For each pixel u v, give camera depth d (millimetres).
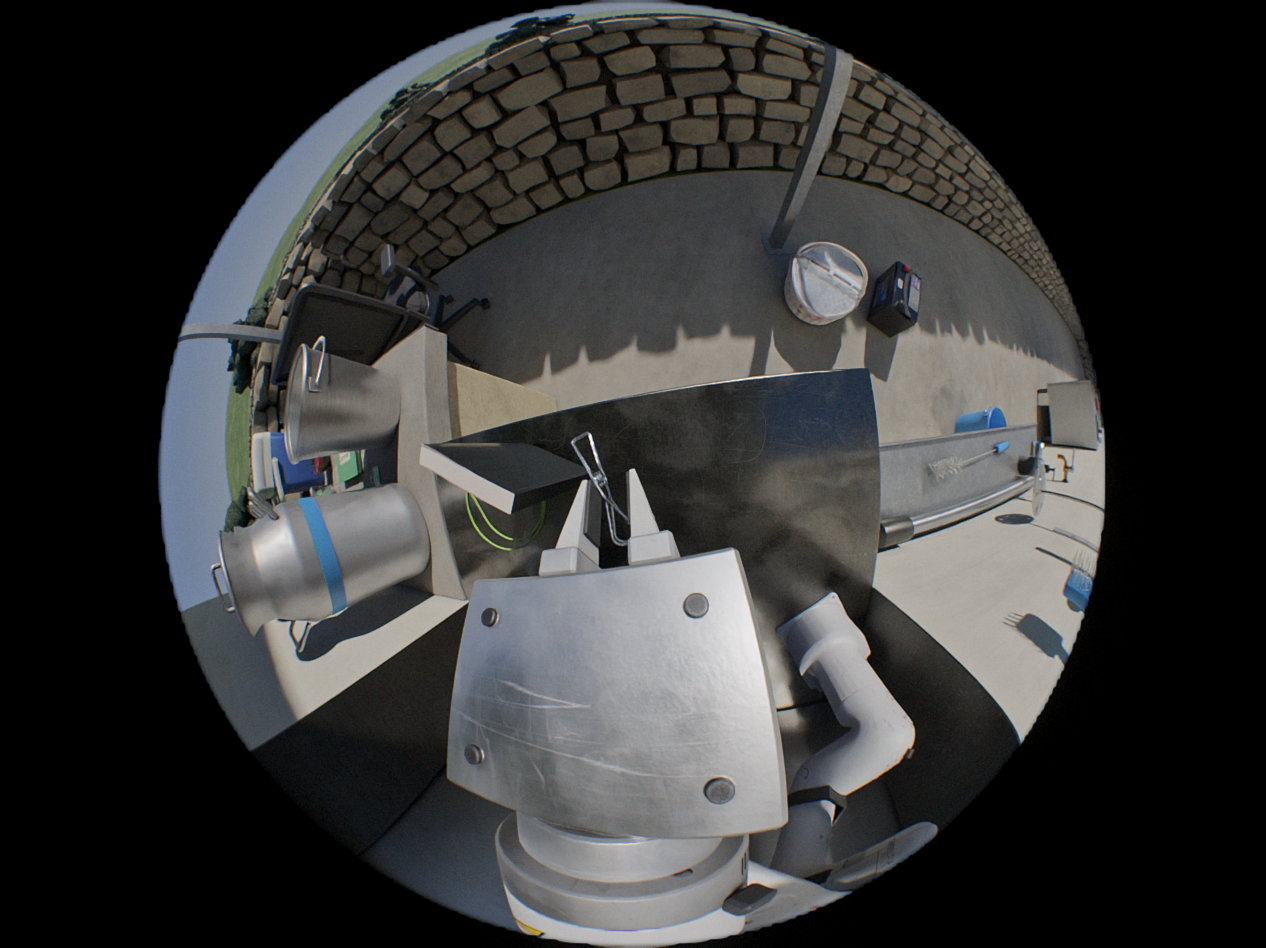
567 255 1131
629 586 63
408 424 497
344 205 411
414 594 548
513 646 59
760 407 346
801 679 371
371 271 1002
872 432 309
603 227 1072
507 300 1231
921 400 838
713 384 356
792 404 335
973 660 95
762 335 998
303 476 573
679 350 1084
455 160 574
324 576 253
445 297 1237
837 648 268
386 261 602
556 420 412
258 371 473
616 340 1136
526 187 908
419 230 933
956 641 138
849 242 804
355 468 554
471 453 256
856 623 340
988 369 637
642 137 676
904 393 862
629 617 58
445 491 486
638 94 405
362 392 384
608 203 1045
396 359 493
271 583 153
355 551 328
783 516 355
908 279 606
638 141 702
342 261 759
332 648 256
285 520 211
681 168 895
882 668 255
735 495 367
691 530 387
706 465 372
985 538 262
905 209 603
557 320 1184
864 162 506
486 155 612
